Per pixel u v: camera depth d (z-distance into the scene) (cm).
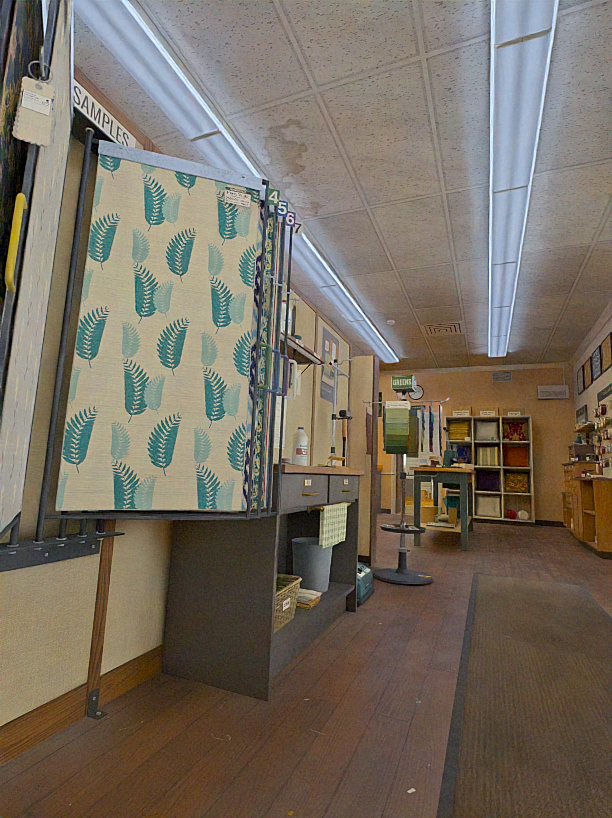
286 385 155.5
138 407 129.4
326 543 194.7
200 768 117.5
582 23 213.1
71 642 135.5
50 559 129.0
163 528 174.8
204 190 144.2
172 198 140.6
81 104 141.0
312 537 259.2
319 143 298.2
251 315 143.4
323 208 371.7
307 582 235.3
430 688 167.2
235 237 145.3
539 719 147.8
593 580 365.0
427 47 228.3
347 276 498.5
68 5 84.6
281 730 136.2
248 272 145.0
